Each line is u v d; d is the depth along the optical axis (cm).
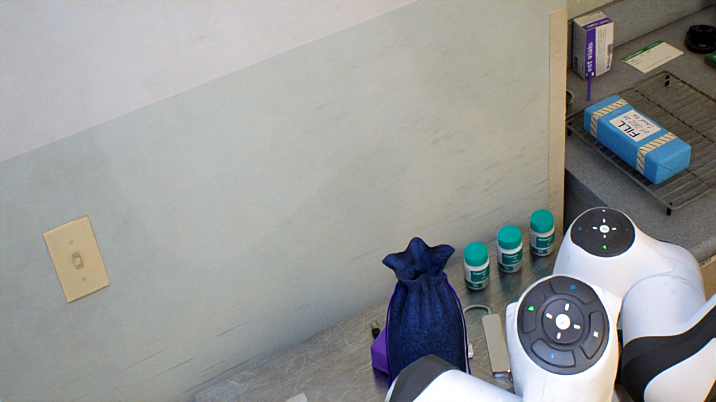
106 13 110.8
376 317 149.0
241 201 132.6
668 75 182.6
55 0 107.2
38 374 129.0
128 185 122.6
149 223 126.8
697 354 83.9
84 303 127.5
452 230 156.4
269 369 143.2
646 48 196.9
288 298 145.3
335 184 139.6
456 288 151.7
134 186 123.1
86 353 131.4
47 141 114.4
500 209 159.9
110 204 122.6
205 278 135.7
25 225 118.0
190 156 125.2
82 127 115.8
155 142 121.7
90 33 110.9
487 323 142.7
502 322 143.8
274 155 131.9
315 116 132.3
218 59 120.8
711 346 83.1
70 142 115.9
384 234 149.2
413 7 132.1
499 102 148.5
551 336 59.3
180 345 139.0
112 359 134.0
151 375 138.9
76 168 117.9
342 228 144.3
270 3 120.8
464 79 142.8
